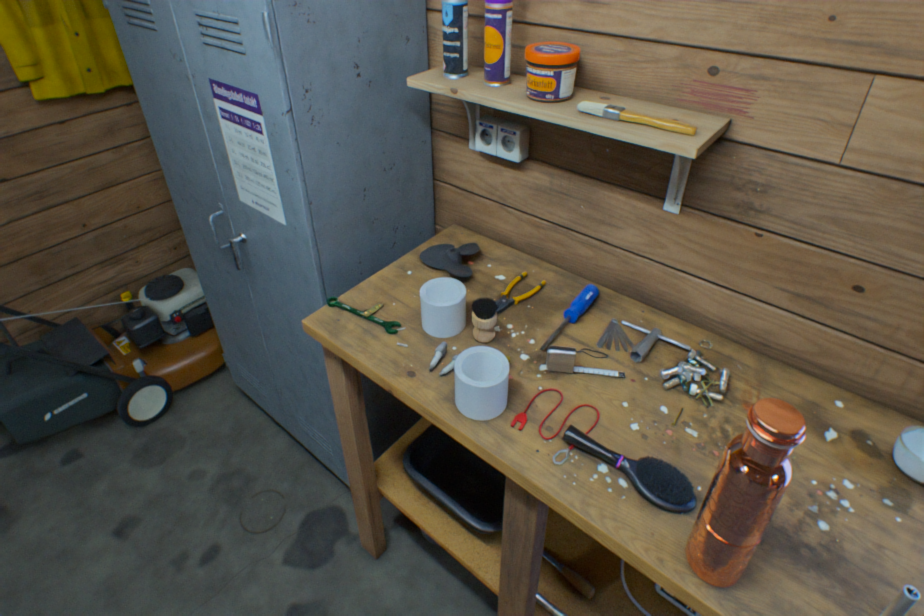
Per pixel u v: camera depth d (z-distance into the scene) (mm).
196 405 2216
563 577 1331
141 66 1465
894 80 784
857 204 880
